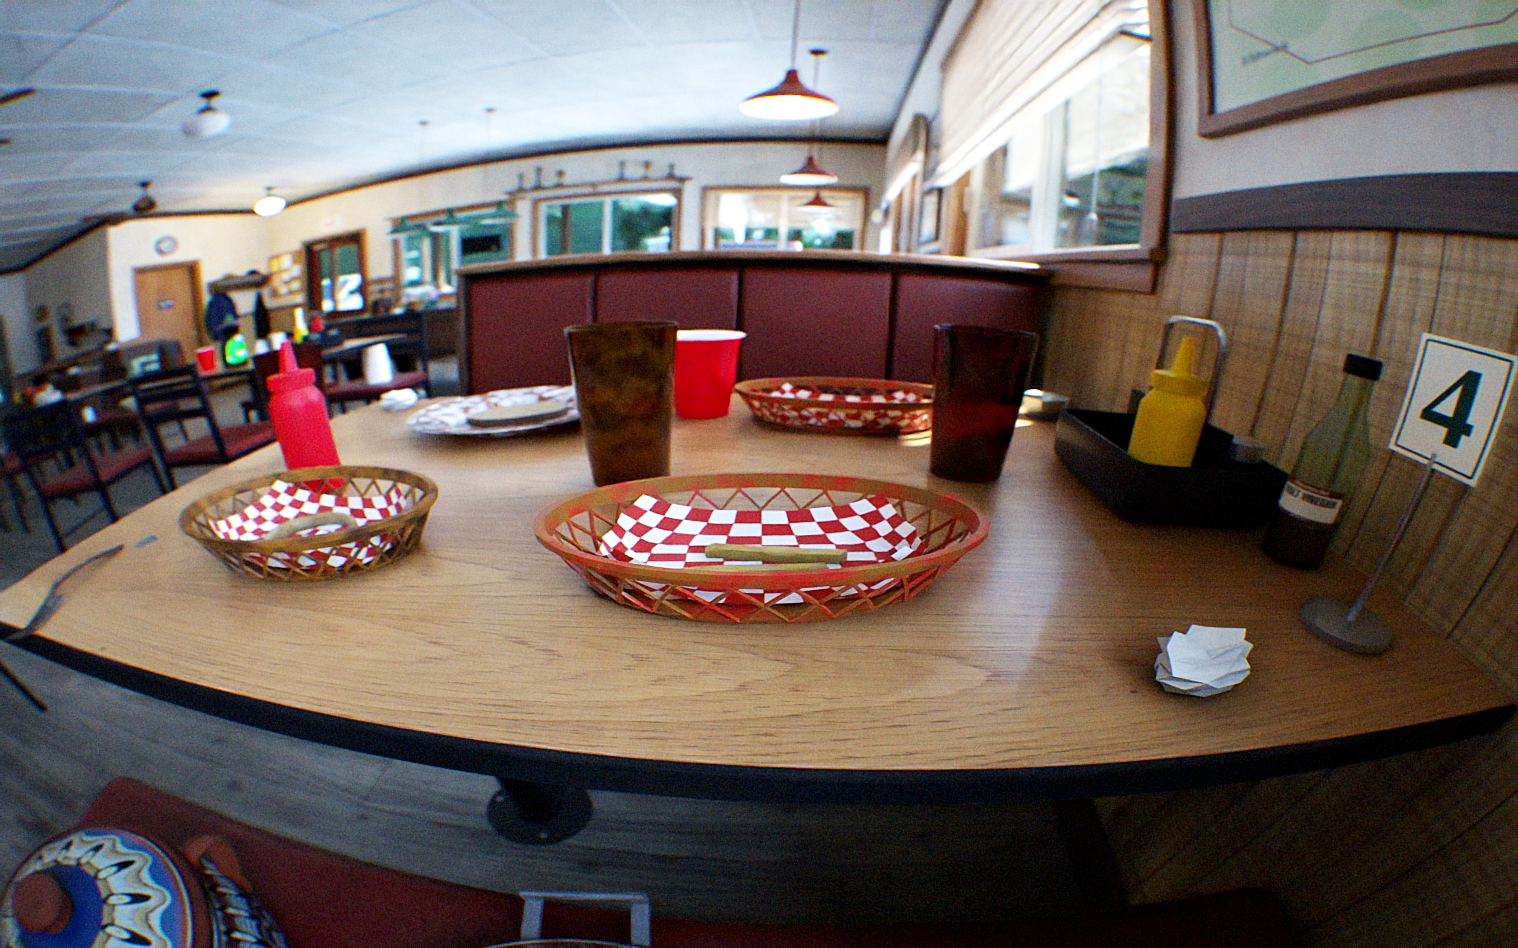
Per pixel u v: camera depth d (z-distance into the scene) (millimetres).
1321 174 370
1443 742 240
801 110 1726
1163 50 505
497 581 349
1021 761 231
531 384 1239
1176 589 369
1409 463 357
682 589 294
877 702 267
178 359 1793
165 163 2194
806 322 1185
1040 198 1399
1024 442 678
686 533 397
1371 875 306
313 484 463
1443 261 277
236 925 216
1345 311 402
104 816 313
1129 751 234
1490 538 279
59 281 3041
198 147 2184
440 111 3078
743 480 411
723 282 1145
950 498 381
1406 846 286
